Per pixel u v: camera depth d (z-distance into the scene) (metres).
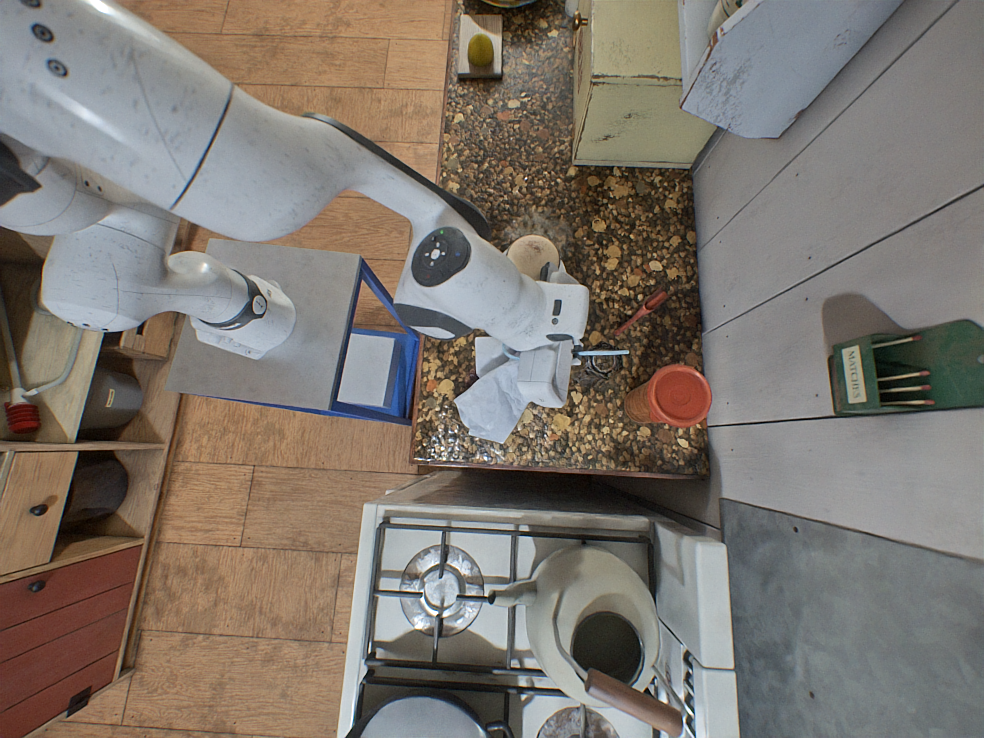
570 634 0.484
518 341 0.460
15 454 1.043
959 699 0.300
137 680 1.421
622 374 0.704
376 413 1.119
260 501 1.544
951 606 0.309
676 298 0.733
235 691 1.410
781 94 0.472
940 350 0.325
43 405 1.209
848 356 0.377
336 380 0.833
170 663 1.431
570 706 0.606
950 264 0.322
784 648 0.482
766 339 0.546
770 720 0.500
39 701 1.125
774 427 0.522
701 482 0.703
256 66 1.978
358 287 0.893
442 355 0.716
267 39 2.012
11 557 1.043
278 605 1.466
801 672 0.454
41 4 0.197
